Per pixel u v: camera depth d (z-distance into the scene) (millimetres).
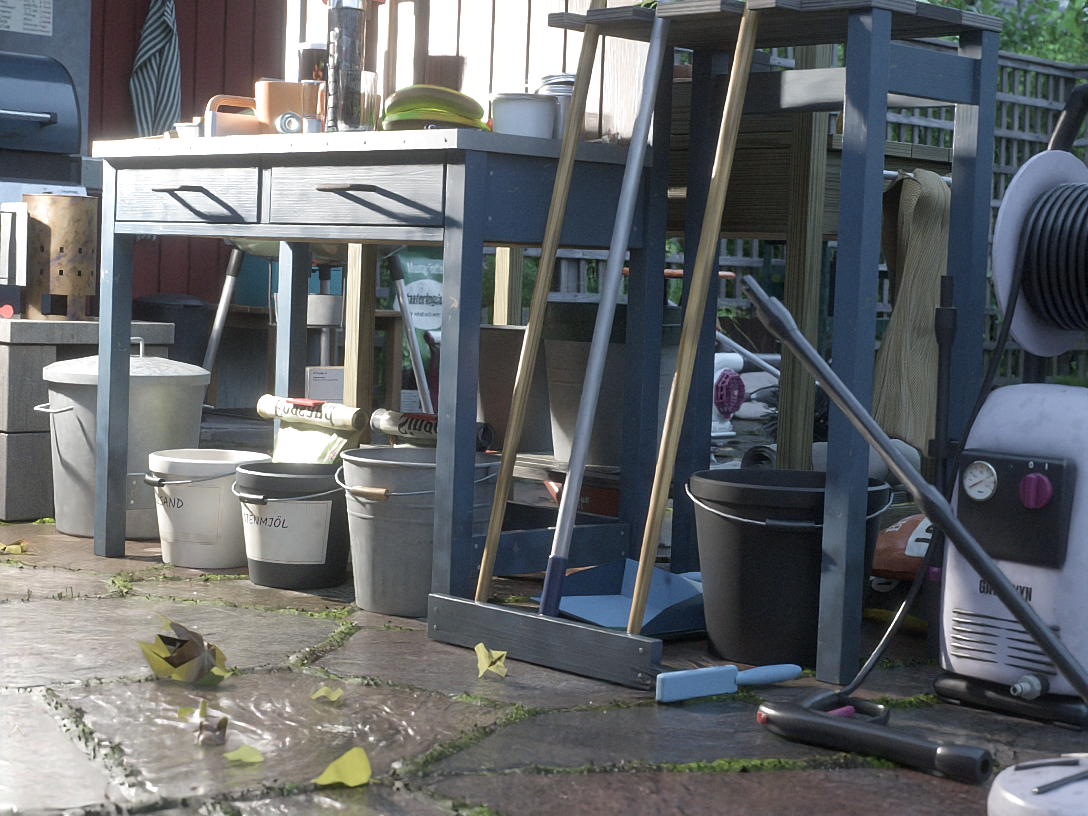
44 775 2262
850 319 2920
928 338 3596
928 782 2395
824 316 9524
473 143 3168
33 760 2326
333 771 2253
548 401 4324
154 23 7275
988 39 3088
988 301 11399
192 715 2584
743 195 3552
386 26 3900
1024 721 2759
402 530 3360
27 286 4456
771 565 3037
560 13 3234
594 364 3076
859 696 2878
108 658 2927
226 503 3808
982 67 3082
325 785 2257
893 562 3365
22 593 3462
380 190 3312
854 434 2924
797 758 2485
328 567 3642
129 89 7298
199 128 3711
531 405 4303
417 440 3816
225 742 2438
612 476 3852
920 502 2280
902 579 3373
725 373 7485
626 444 3516
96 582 3612
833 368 2943
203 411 4991
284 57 7811
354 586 3684
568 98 3431
